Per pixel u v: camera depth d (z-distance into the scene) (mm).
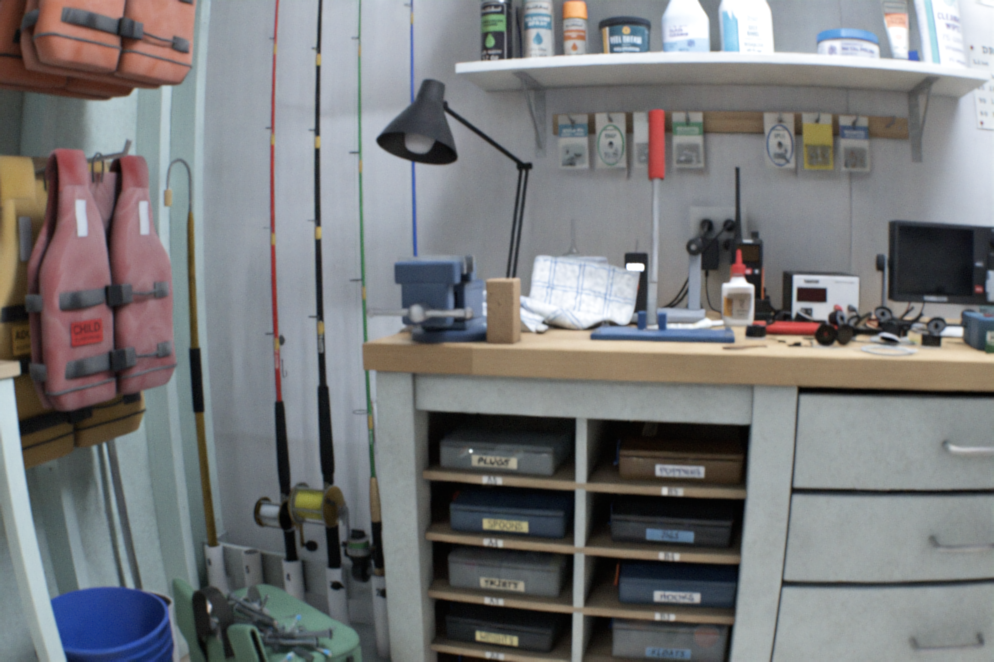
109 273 1226
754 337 1116
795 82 1456
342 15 1741
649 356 1011
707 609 1106
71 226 1126
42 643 967
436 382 1127
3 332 1119
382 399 1143
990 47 1351
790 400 988
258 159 1848
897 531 969
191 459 1977
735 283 1290
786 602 1023
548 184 1668
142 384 1328
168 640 1304
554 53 1624
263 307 1895
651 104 1586
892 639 986
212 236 1912
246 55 1823
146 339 1333
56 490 1430
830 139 1446
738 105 1537
